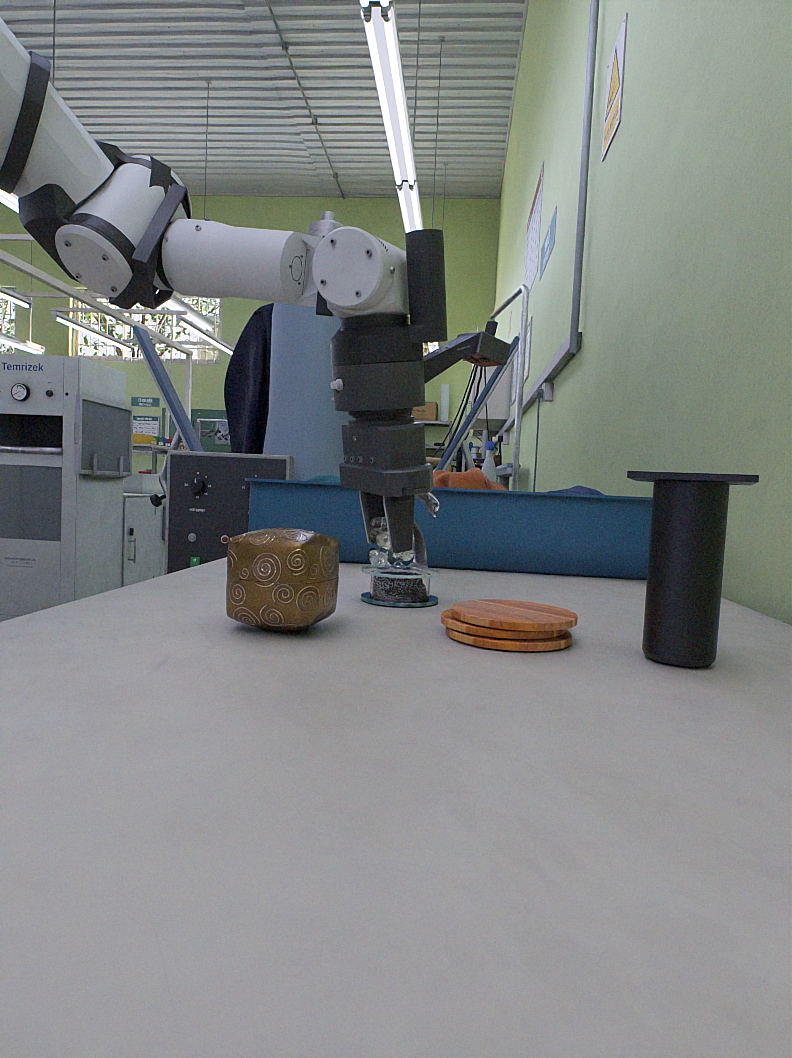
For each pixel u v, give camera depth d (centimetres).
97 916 17.3
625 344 146.8
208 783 25.1
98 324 925.3
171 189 64.6
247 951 16.2
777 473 73.7
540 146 363.6
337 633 51.6
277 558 48.2
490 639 48.7
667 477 44.2
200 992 14.9
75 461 330.1
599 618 63.4
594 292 185.9
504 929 17.5
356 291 55.5
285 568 48.0
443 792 25.3
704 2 106.3
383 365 58.9
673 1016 14.8
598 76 197.6
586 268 200.7
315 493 98.3
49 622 50.6
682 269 110.3
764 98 82.1
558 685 40.3
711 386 94.6
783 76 77.3
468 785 26.0
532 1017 14.6
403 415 62.6
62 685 35.8
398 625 55.7
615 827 23.2
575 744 30.9
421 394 61.9
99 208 60.6
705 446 95.7
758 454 78.6
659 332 121.5
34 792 23.8
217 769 26.4
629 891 19.5
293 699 35.3
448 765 27.8
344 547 98.4
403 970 15.9
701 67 106.1
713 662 48.0
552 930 17.6
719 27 99.0
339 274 55.8
